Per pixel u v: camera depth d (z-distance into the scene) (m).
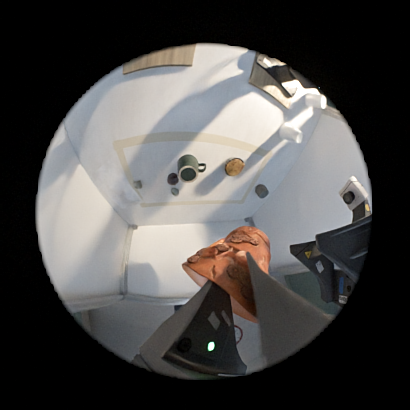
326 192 0.189
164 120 0.177
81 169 0.150
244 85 0.090
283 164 0.359
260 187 0.456
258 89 0.092
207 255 0.081
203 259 0.077
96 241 0.257
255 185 0.487
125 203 0.423
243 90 0.107
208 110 0.172
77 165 0.121
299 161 0.309
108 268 0.290
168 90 0.099
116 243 0.423
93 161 0.172
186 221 0.713
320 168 0.195
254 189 0.516
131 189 0.361
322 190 0.210
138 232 0.629
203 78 0.080
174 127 0.204
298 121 0.143
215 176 0.404
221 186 0.463
